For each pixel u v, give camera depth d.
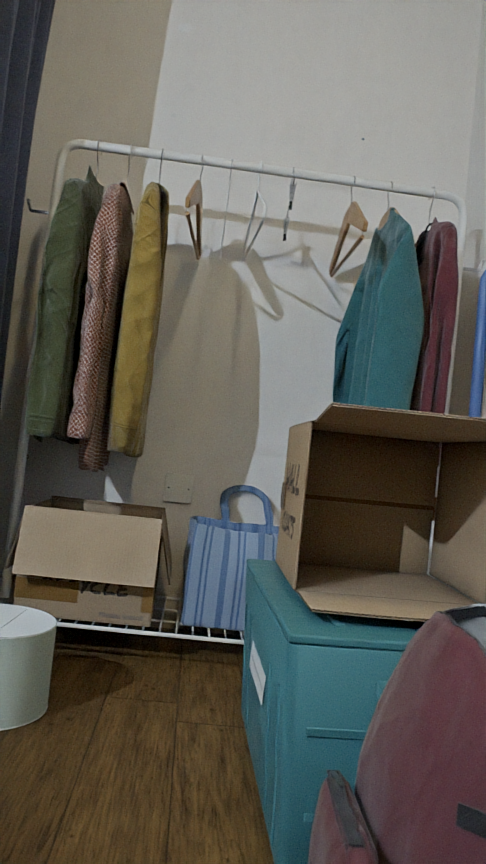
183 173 2.106
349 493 1.343
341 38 2.157
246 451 2.091
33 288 2.063
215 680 1.623
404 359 1.622
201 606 1.701
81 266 1.642
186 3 2.126
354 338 2.060
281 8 2.146
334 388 2.079
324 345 2.119
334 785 0.742
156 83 2.110
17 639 1.230
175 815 1.001
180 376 2.085
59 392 1.572
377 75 2.161
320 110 2.144
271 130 2.130
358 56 2.158
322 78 2.148
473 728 0.599
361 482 1.345
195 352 2.090
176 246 2.097
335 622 0.936
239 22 2.135
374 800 0.700
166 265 2.093
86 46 2.099
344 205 2.138
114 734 1.258
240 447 2.090
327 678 0.870
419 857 0.598
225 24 2.132
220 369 2.094
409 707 0.694
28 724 1.256
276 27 2.143
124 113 2.100
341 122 2.147
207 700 1.486
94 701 1.406
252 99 2.130
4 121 1.751
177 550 2.066
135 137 2.100
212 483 2.080
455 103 2.175
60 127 2.085
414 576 1.308
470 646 0.653
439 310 1.655
